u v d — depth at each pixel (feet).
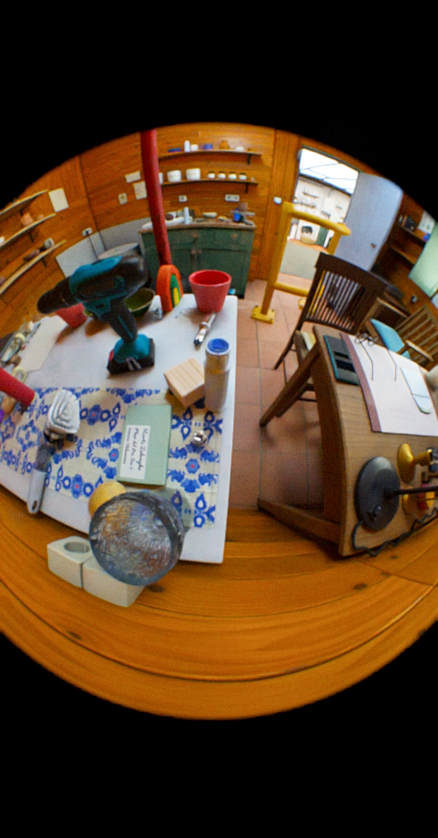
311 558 0.845
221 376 0.708
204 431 0.999
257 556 0.969
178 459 0.949
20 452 0.922
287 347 3.204
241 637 0.275
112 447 0.967
